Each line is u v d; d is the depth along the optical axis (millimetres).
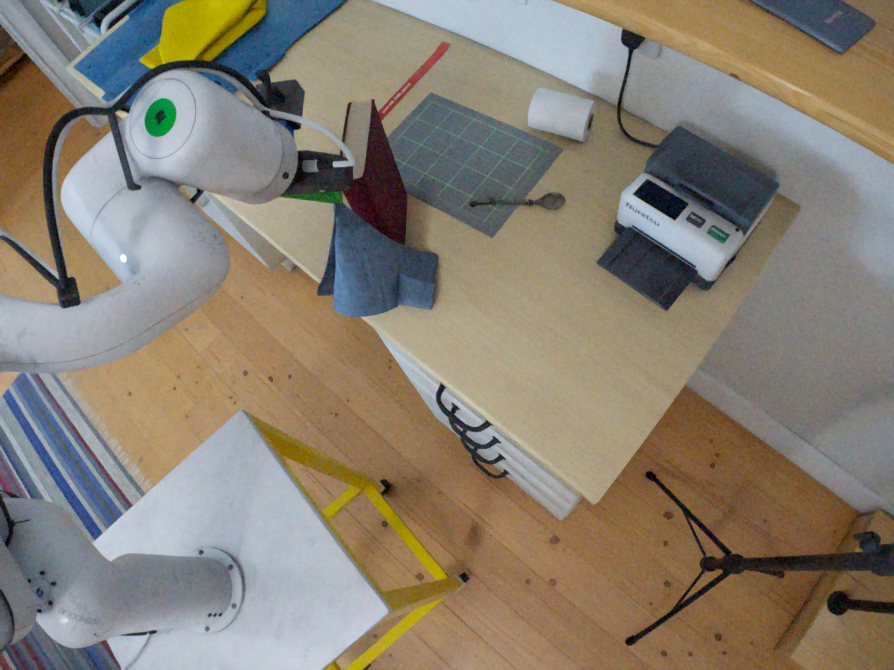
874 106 359
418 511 1574
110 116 318
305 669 665
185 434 1794
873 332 880
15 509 477
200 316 1977
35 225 2382
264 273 2003
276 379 1820
